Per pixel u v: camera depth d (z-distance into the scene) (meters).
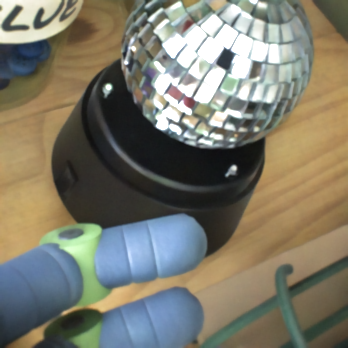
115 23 0.487
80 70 0.456
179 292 0.213
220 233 0.400
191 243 0.212
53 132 0.426
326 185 0.463
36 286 0.198
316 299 0.389
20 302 0.194
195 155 0.383
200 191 0.373
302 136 0.480
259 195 0.443
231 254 0.415
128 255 0.210
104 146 0.377
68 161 0.393
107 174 0.376
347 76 0.524
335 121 0.496
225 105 0.338
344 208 0.457
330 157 0.477
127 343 0.208
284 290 0.356
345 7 0.553
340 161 0.477
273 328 0.372
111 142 0.373
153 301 0.212
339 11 0.558
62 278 0.202
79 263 0.208
